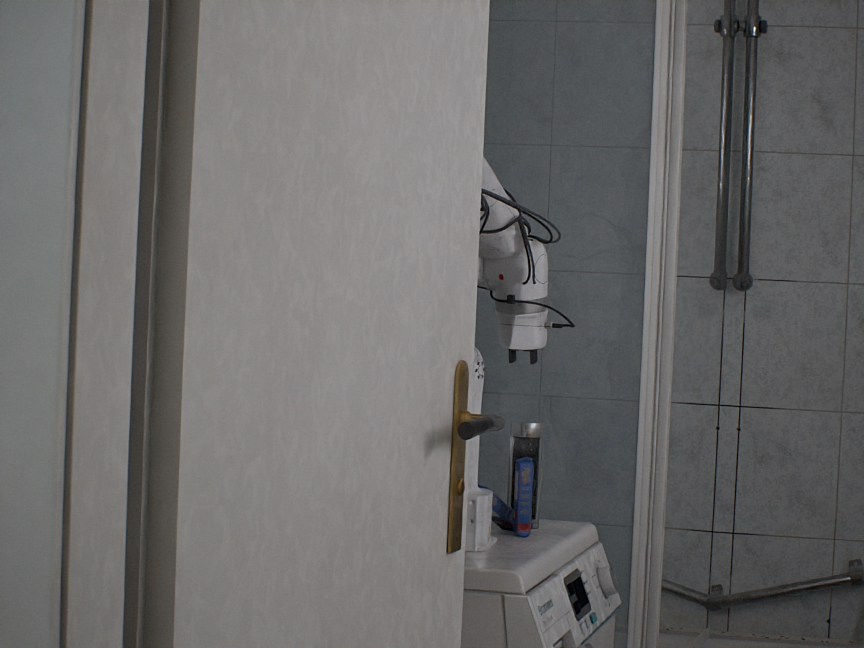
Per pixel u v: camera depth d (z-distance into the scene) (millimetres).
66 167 1417
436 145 2200
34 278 1423
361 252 1986
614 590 2963
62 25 1417
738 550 3872
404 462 2146
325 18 1860
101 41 1447
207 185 1625
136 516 1597
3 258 1429
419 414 2188
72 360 1434
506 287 2897
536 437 2960
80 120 1431
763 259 3857
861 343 3812
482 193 2712
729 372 3874
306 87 1823
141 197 1595
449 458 2302
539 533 2919
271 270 1765
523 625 2508
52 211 1420
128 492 1599
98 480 1482
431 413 2229
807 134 3835
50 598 1422
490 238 2803
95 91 1442
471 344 2365
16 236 1427
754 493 3864
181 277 1598
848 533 3820
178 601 1607
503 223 2793
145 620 1609
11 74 1427
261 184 1734
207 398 1646
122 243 1507
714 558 3883
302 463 1859
